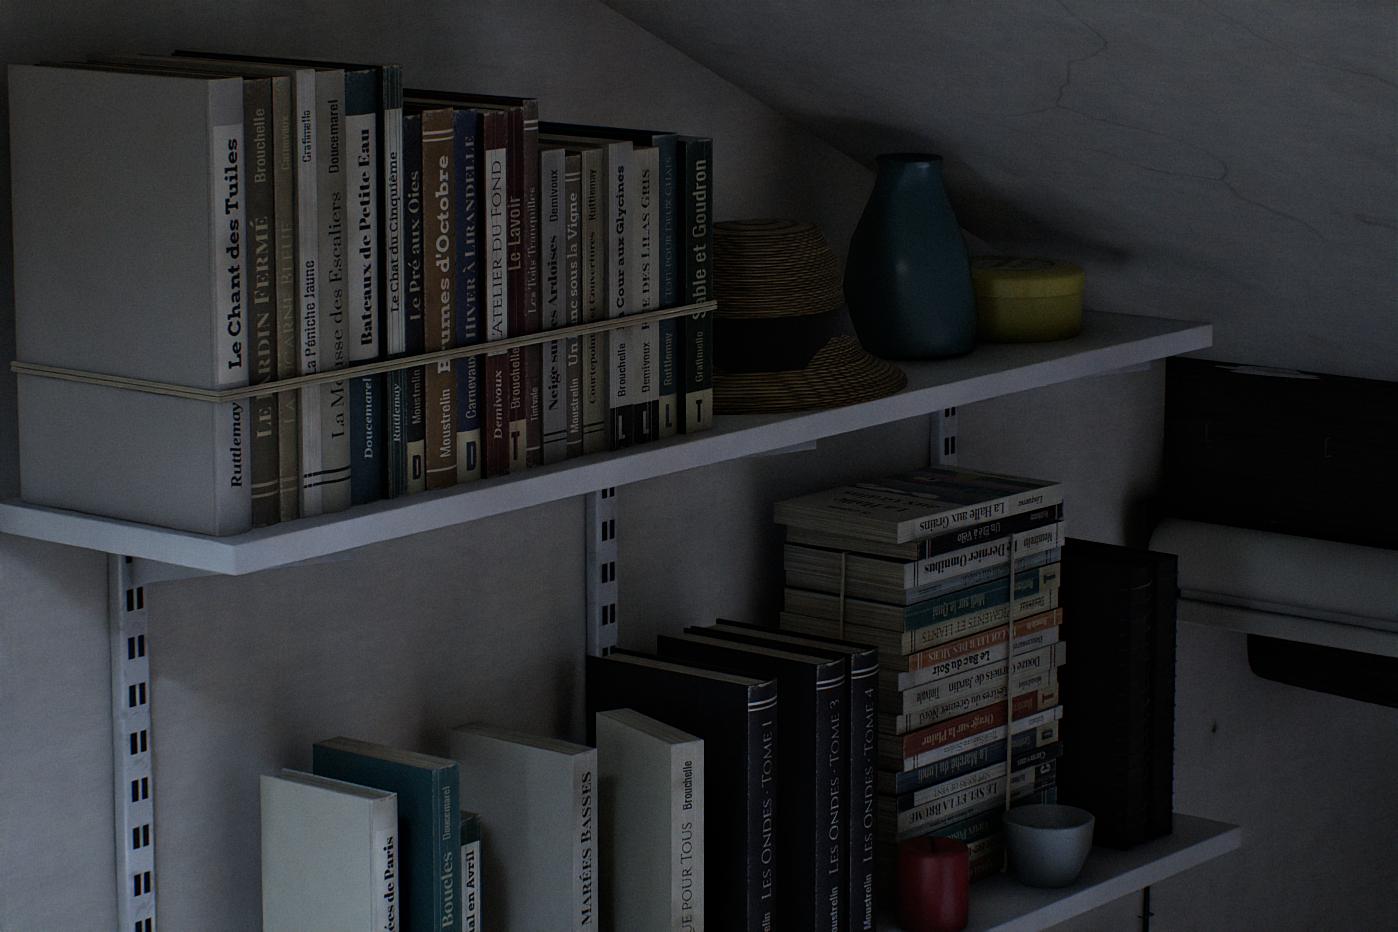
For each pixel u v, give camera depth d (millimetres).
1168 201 3079
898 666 3100
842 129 3130
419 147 2518
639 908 2861
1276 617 3518
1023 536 3198
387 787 2720
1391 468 3490
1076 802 3314
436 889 2708
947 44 2816
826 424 2846
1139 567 3268
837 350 2903
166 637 2678
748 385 2850
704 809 2919
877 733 3009
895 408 2910
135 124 2413
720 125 3079
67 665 2611
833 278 2916
